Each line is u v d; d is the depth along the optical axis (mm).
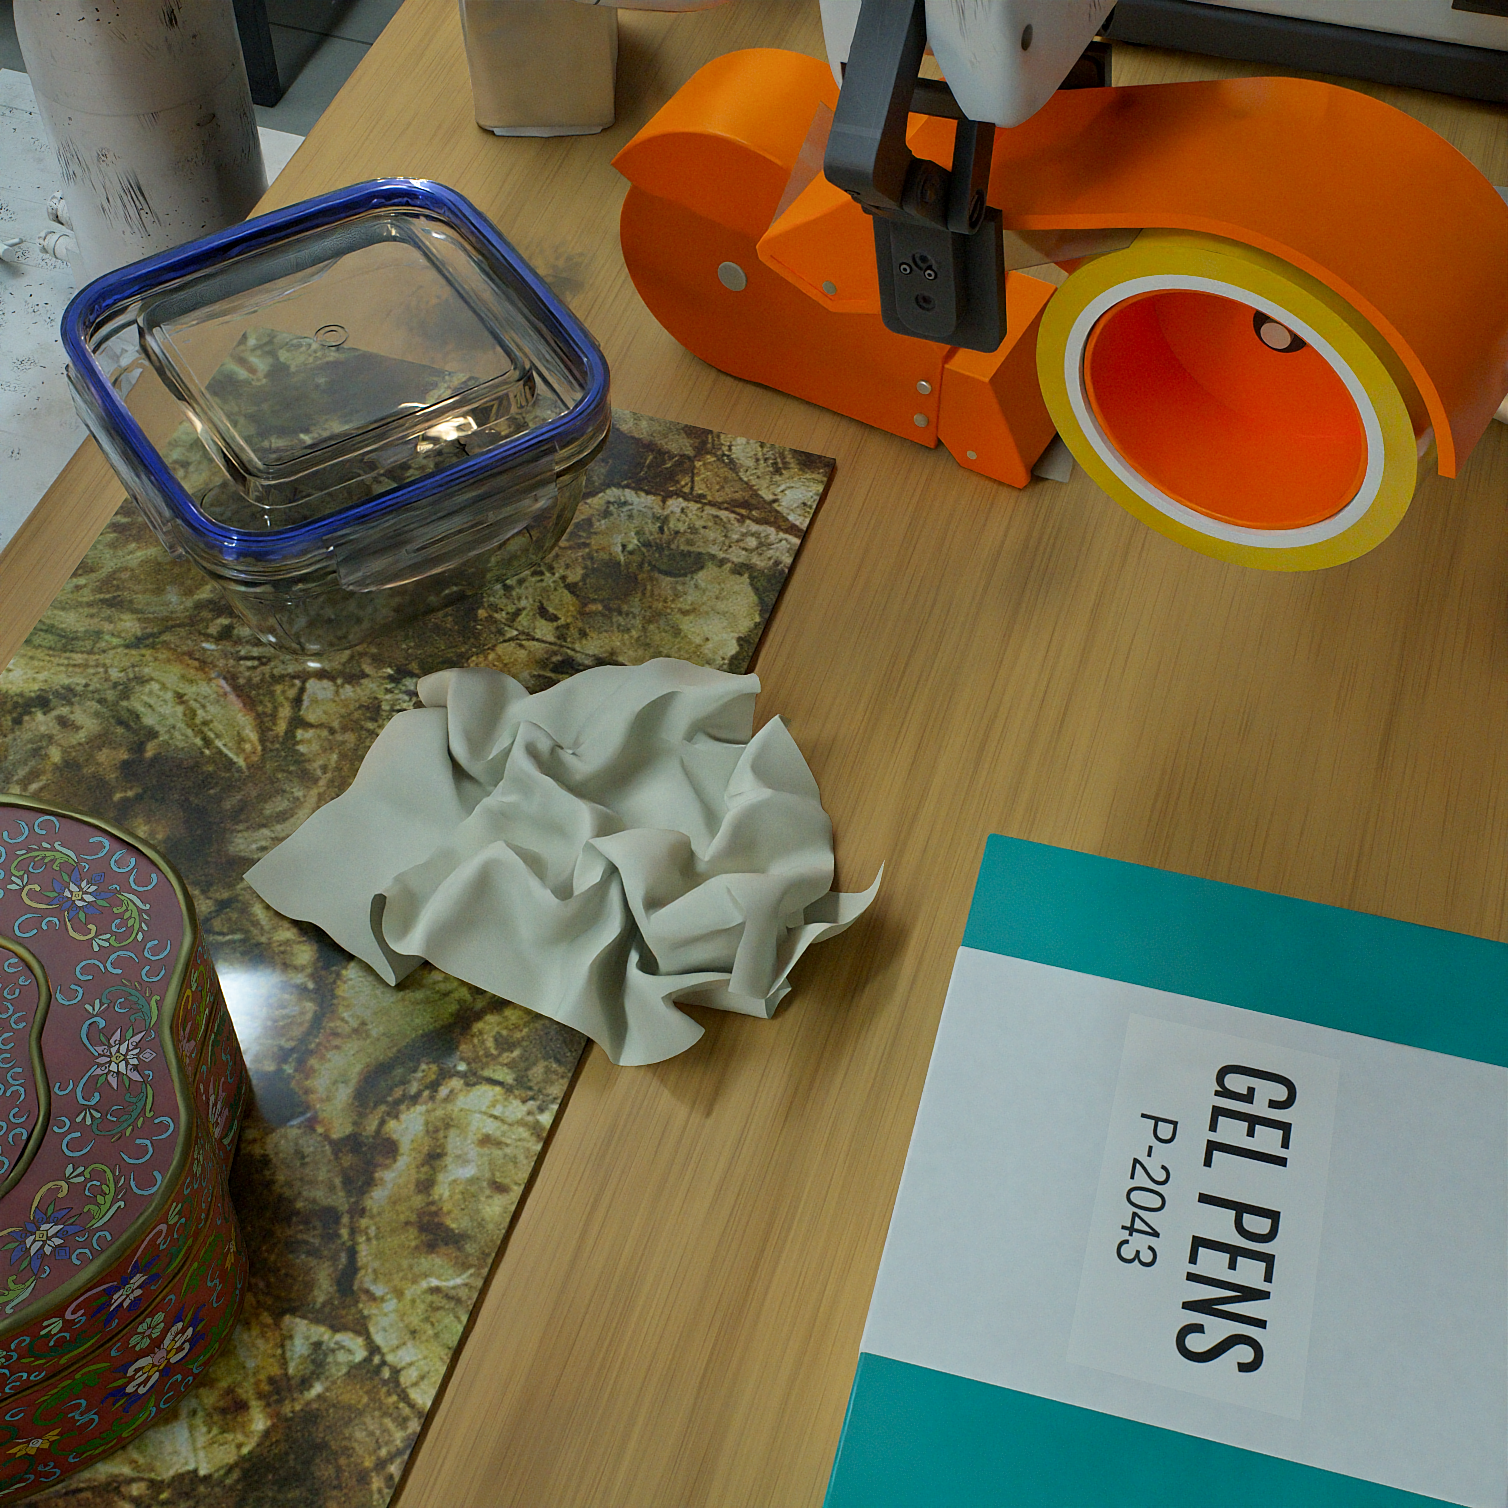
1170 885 621
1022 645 775
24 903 598
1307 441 587
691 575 789
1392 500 537
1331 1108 577
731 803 707
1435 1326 541
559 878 686
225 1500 584
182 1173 549
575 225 914
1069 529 810
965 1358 534
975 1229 555
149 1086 564
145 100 995
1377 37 953
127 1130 556
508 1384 607
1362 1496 515
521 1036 671
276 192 924
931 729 751
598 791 724
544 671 761
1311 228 501
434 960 659
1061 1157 567
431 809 716
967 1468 518
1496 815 732
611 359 864
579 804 693
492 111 941
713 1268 629
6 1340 524
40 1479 579
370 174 932
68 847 610
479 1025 673
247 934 693
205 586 783
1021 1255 551
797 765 723
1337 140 516
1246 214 504
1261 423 594
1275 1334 538
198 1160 561
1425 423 521
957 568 798
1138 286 531
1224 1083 581
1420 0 934
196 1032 598
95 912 597
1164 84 553
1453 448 514
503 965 672
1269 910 616
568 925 664
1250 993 599
